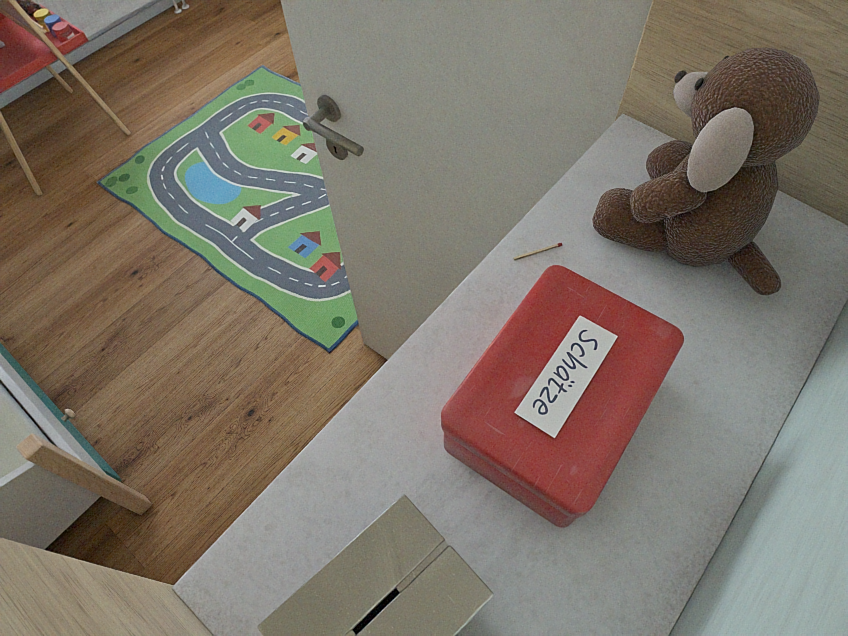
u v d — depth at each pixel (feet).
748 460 1.376
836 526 0.829
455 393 1.258
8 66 6.876
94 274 6.964
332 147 3.736
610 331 1.332
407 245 4.107
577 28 2.076
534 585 1.248
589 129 2.372
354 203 4.159
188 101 8.563
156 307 6.700
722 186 1.400
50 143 8.182
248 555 1.290
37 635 0.638
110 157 7.996
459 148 2.986
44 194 7.669
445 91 2.748
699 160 1.305
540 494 1.173
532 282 1.651
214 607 1.236
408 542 1.020
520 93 2.467
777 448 1.344
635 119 1.994
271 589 1.253
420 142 3.157
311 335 6.450
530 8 2.138
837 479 0.930
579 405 1.242
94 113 8.489
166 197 7.558
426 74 2.745
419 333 1.574
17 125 8.409
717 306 1.598
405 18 2.569
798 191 1.774
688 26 1.649
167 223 7.328
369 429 1.438
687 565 1.260
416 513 1.046
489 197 3.122
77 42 7.038
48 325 6.605
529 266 1.680
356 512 1.335
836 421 1.100
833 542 0.807
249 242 7.139
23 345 6.475
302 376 6.213
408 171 3.433
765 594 0.902
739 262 1.553
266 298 6.713
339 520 1.327
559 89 2.323
